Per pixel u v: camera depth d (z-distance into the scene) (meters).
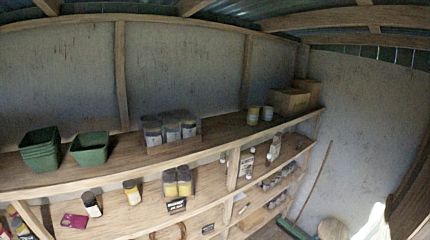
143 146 0.617
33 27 0.334
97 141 0.532
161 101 0.819
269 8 0.886
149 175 0.887
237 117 1.003
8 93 0.328
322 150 1.419
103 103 0.640
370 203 1.011
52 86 0.470
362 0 0.495
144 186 0.807
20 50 0.332
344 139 1.235
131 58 0.667
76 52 0.506
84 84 0.564
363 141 1.094
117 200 0.671
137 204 0.681
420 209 0.356
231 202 0.897
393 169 0.873
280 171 1.518
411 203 0.476
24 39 0.333
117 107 0.687
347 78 1.163
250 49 1.025
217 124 0.886
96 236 0.451
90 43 0.534
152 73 0.749
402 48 0.759
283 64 1.347
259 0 0.764
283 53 1.307
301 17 0.820
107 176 0.412
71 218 0.468
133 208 0.652
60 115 0.519
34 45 0.373
